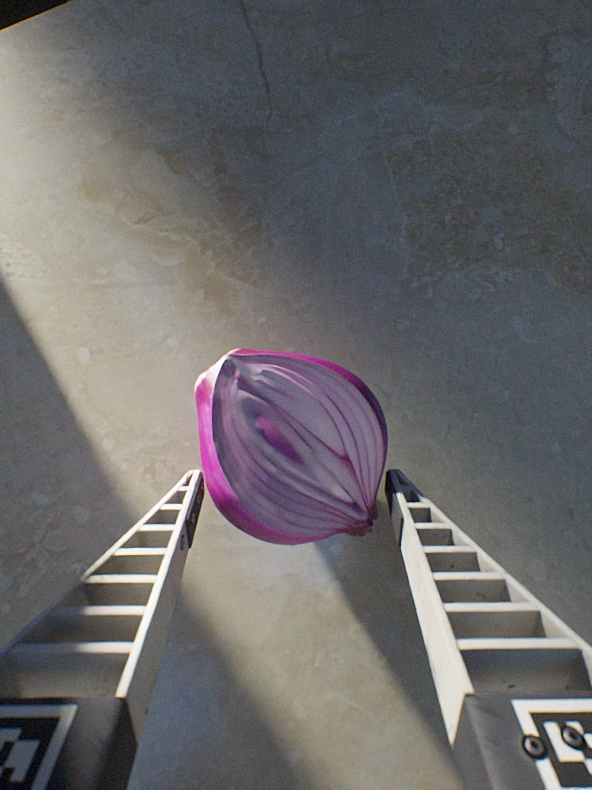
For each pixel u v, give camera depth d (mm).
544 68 274
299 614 206
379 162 255
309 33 271
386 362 232
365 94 264
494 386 232
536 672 118
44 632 123
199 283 236
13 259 234
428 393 230
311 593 208
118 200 243
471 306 240
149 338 229
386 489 185
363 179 253
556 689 121
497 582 135
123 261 237
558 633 120
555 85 271
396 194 252
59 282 233
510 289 243
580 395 233
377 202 250
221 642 203
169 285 235
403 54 271
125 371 225
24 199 241
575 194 257
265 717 197
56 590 204
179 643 202
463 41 275
